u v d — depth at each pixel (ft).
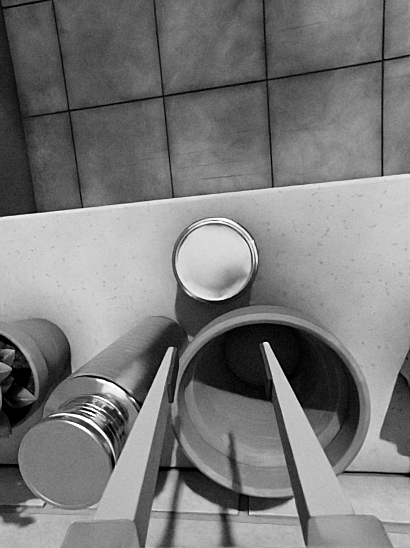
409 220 1.180
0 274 1.448
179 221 1.298
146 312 1.378
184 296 1.344
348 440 0.887
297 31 3.096
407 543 1.074
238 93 3.253
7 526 1.270
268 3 3.094
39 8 3.395
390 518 1.157
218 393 1.176
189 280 1.137
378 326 1.254
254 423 1.143
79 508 0.693
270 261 1.273
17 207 3.441
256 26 3.137
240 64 3.208
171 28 3.246
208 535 1.150
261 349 0.587
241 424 1.128
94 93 3.450
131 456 0.384
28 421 1.550
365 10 2.997
